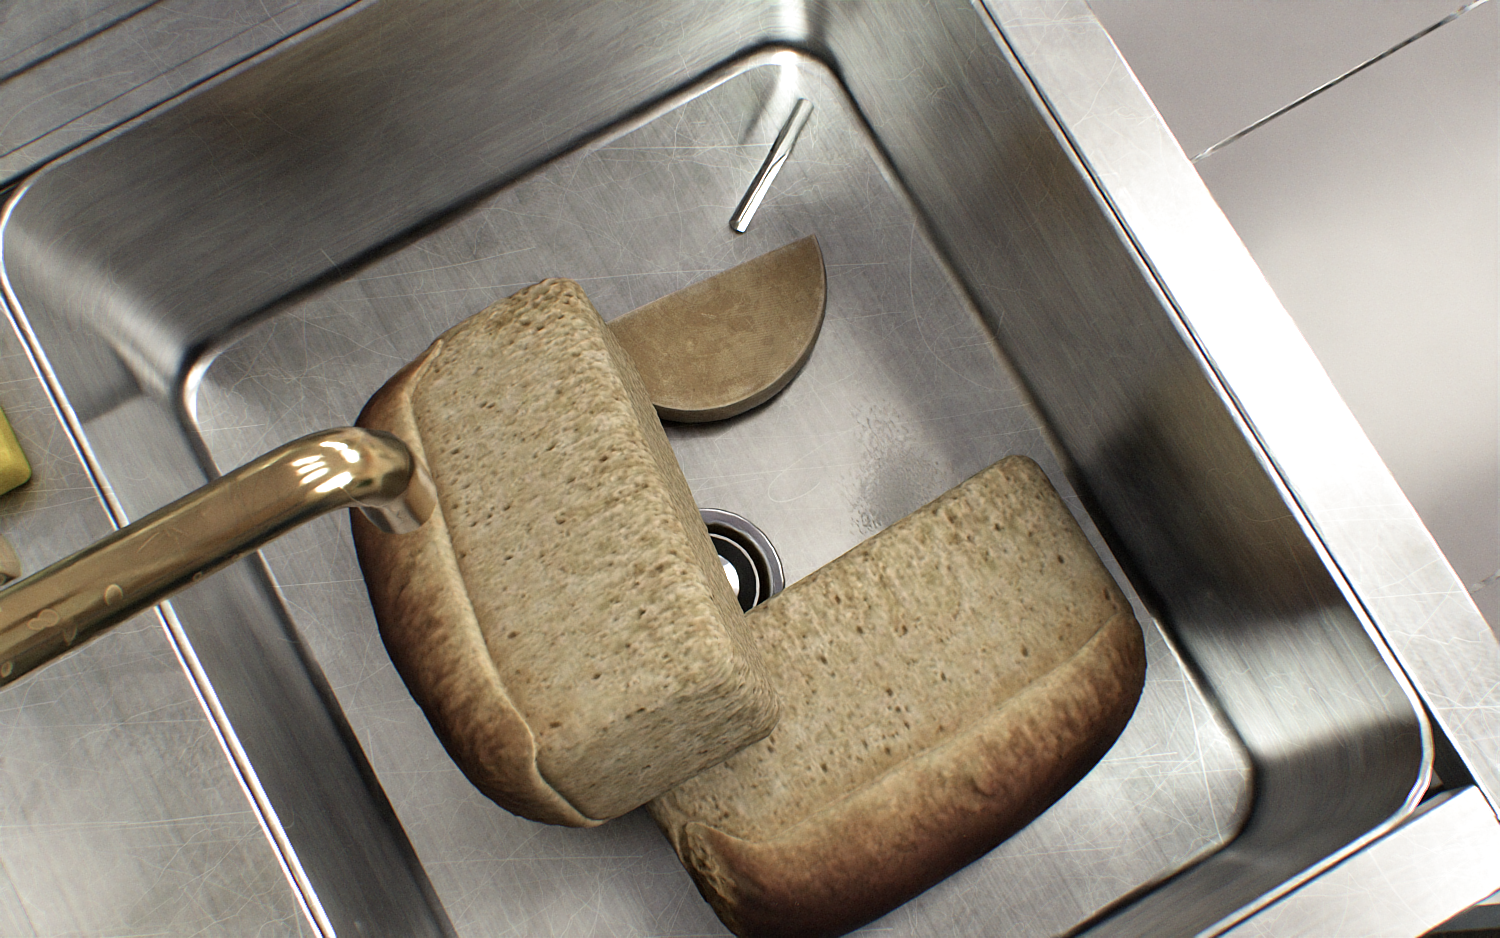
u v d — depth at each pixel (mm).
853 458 1132
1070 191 934
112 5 940
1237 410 890
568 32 1052
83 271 996
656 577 935
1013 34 928
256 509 570
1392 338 1789
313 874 865
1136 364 964
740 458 1132
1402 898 843
